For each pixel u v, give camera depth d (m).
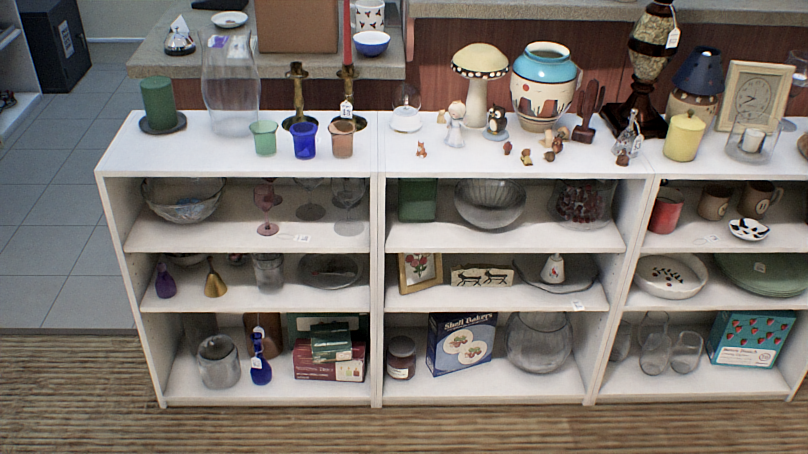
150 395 2.003
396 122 1.656
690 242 1.687
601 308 1.783
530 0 1.691
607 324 1.812
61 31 3.519
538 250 1.663
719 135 1.690
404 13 1.872
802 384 2.086
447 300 1.786
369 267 1.888
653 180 1.548
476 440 1.902
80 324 2.233
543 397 1.980
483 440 1.903
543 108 1.593
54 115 3.429
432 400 1.991
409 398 1.966
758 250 1.682
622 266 1.695
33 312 2.272
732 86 1.653
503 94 1.982
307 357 1.945
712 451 1.883
